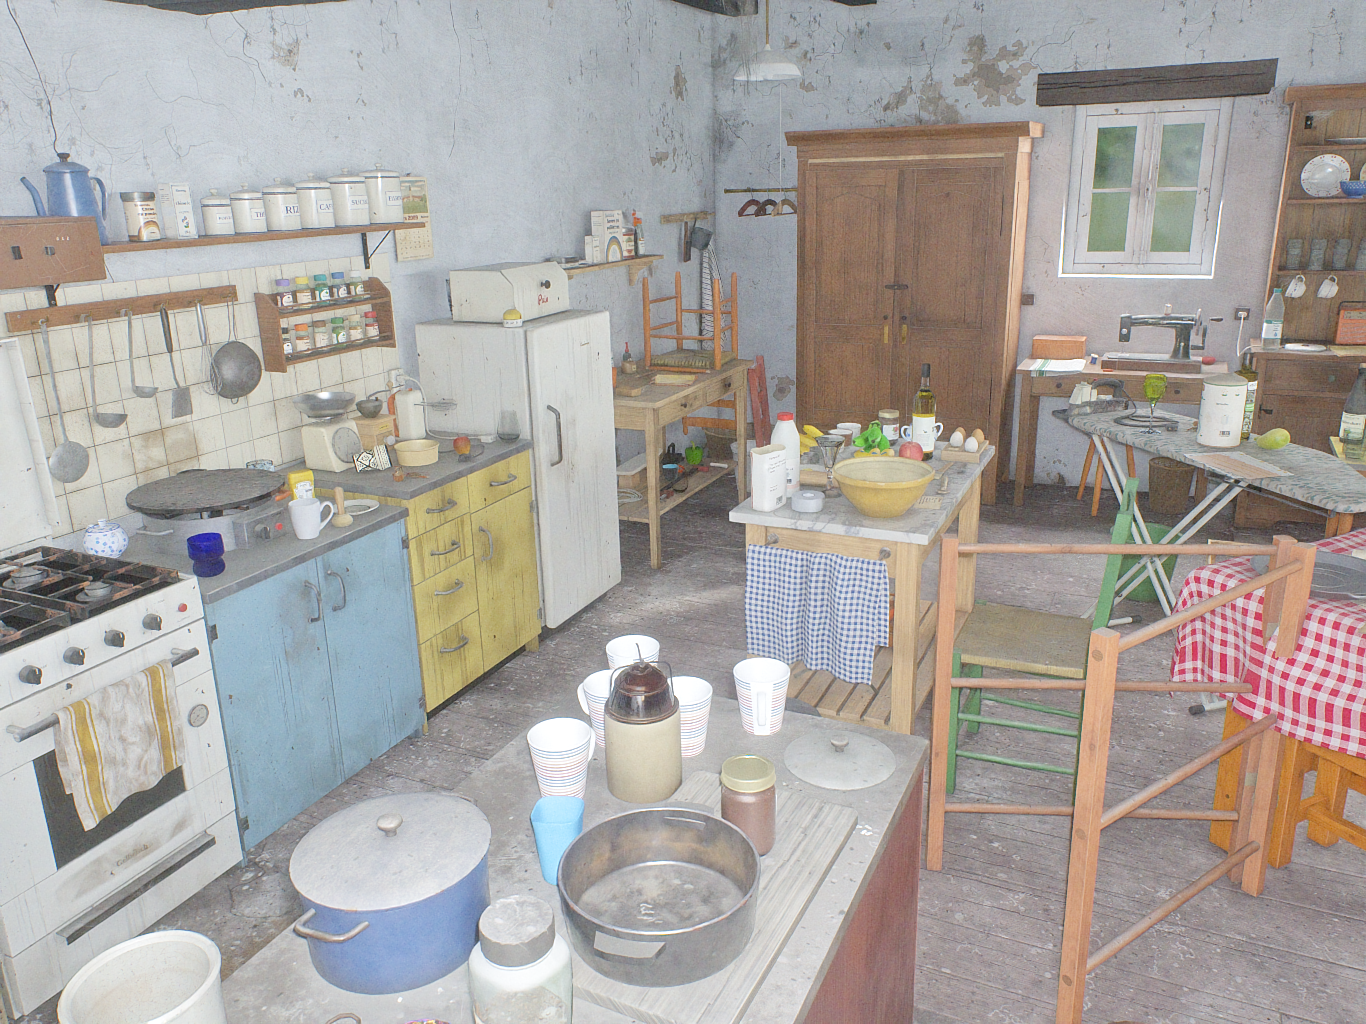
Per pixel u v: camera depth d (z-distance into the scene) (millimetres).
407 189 3979
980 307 5517
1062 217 5719
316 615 3006
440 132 4134
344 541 3046
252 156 3341
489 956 988
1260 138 5244
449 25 4123
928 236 5523
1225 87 5248
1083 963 2209
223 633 2715
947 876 2775
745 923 1212
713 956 1183
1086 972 2242
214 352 3279
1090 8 5402
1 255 2229
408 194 3987
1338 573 2670
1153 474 5661
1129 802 2201
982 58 5674
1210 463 3310
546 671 3977
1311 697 2433
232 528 2839
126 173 2962
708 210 6444
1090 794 2082
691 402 5117
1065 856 2845
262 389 3463
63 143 2792
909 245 5573
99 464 2971
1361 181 4926
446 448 3786
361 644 3188
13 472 2695
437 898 1197
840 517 3021
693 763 1667
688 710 1646
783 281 6476
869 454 3360
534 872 1417
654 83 5673
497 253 4548
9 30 2643
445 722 3626
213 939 2617
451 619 3581
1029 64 5590
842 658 2968
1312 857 2822
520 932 987
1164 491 5526
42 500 2767
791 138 5668
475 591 3689
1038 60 5567
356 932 1158
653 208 5794
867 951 1488
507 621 3891
